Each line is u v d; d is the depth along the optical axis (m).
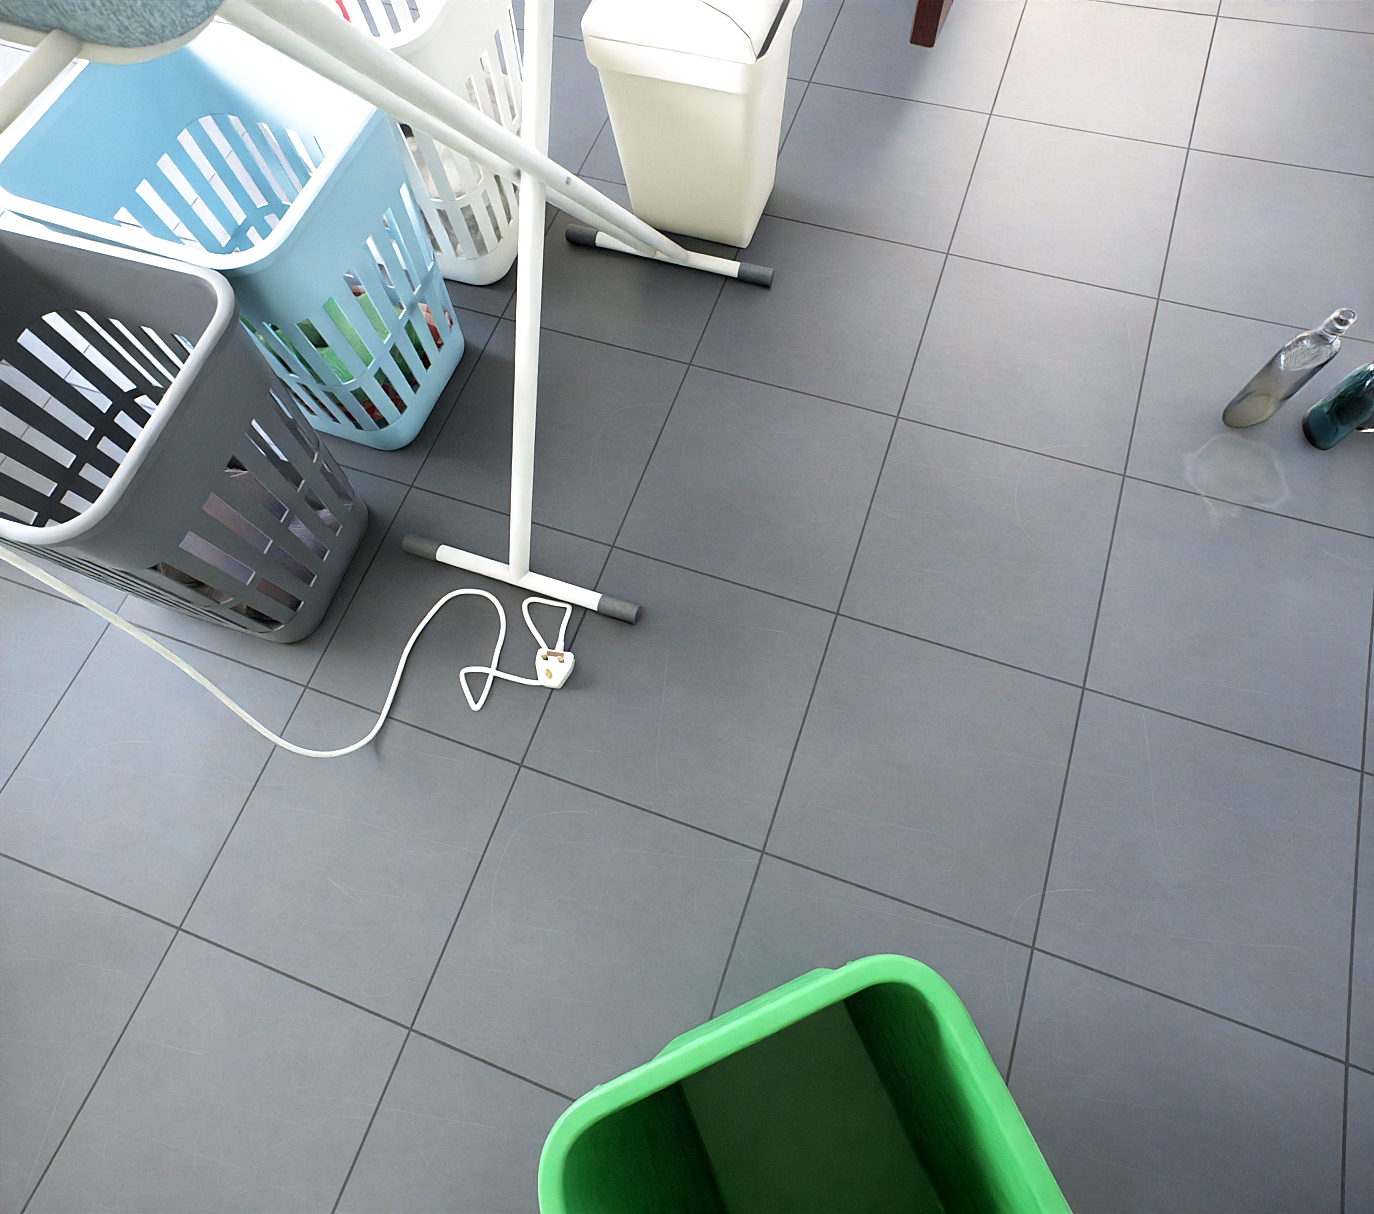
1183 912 0.994
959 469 1.234
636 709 1.131
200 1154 0.969
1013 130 1.477
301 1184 0.951
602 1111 0.522
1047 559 1.172
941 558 1.183
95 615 1.239
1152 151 1.437
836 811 1.064
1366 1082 0.922
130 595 1.247
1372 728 1.058
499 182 1.440
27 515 1.312
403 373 1.279
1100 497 1.202
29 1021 1.035
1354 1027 0.941
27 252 0.927
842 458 1.253
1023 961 0.986
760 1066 0.961
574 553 1.224
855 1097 0.944
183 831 1.109
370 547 1.250
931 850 1.039
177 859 1.096
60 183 1.001
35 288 0.983
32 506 1.064
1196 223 1.374
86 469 1.338
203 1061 1.004
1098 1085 0.935
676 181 1.313
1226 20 1.539
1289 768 1.047
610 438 1.293
